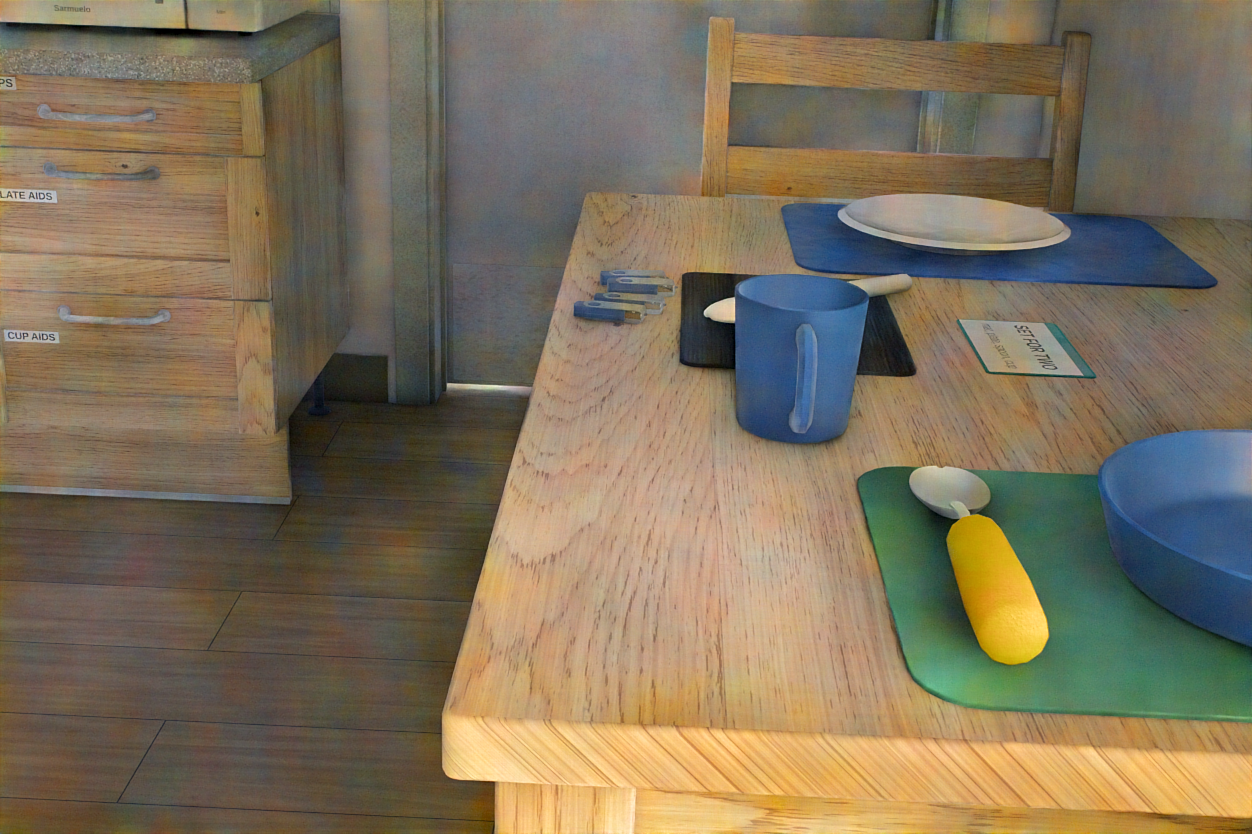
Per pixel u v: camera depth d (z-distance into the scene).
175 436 2.544
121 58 2.223
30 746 1.875
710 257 1.310
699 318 1.128
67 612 2.198
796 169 1.868
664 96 2.929
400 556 2.409
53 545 2.401
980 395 0.997
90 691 2.000
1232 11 1.882
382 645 2.142
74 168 2.324
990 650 0.653
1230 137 1.870
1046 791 0.610
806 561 0.754
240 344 2.415
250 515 2.533
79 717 1.940
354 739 1.916
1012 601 0.650
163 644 2.122
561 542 0.764
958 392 1.001
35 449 2.560
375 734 1.928
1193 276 1.297
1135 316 1.186
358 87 2.846
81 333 2.425
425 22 2.800
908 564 0.748
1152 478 0.808
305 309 2.630
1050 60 1.830
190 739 1.903
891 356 1.059
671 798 0.664
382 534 2.483
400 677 2.062
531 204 3.011
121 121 2.255
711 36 1.830
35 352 2.439
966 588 0.684
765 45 1.834
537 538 0.767
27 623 2.164
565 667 0.648
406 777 1.843
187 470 2.566
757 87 2.918
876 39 1.830
